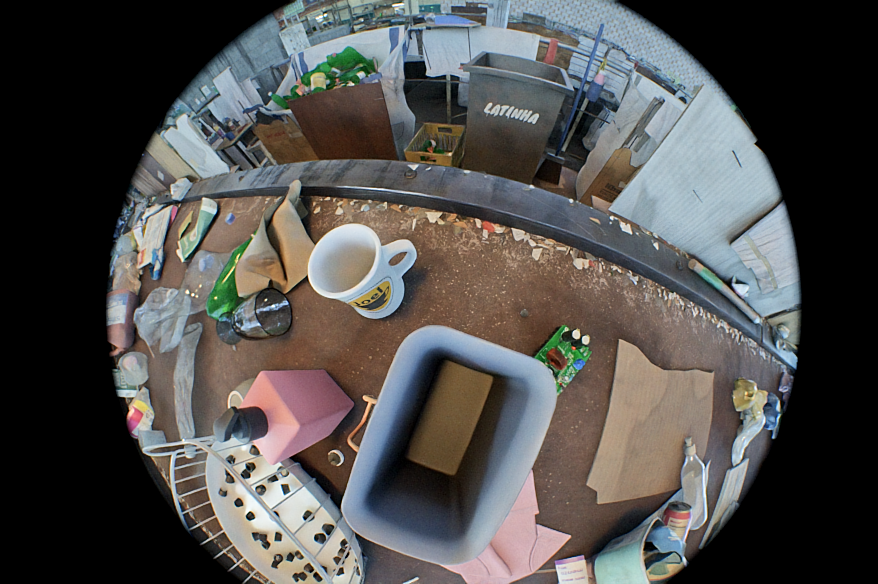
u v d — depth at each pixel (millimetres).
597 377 276
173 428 209
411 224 341
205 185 388
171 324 286
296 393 178
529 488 230
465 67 572
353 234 214
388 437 151
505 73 563
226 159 1285
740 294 263
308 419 161
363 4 2940
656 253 298
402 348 151
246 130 1057
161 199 445
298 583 128
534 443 134
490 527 115
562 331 263
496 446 169
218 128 866
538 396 151
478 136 968
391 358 284
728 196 150
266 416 139
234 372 268
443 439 253
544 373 147
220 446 200
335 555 182
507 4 1235
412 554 104
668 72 2790
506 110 767
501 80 615
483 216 331
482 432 223
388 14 3761
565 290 312
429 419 260
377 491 157
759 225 123
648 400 257
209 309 300
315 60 733
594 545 188
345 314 300
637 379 267
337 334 292
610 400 261
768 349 249
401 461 231
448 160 1173
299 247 296
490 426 207
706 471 189
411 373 161
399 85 910
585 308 304
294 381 192
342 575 164
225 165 378
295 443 154
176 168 332
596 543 189
